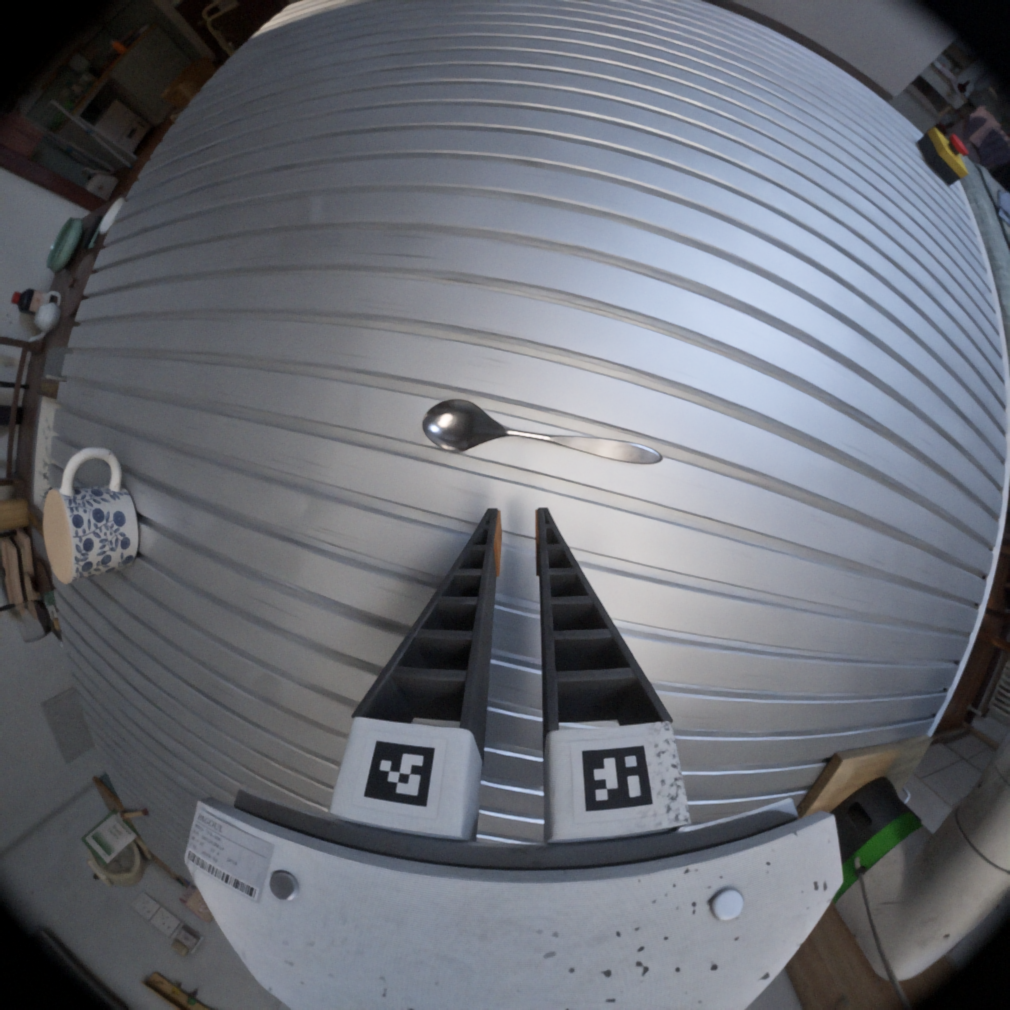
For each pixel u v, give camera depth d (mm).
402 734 64
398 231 225
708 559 223
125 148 860
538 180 206
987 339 182
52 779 343
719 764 236
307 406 227
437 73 195
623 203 205
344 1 171
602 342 215
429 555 231
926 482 206
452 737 64
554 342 217
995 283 409
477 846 51
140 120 791
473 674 77
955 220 160
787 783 236
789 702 229
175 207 216
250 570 252
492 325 217
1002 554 620
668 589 226
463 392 229
